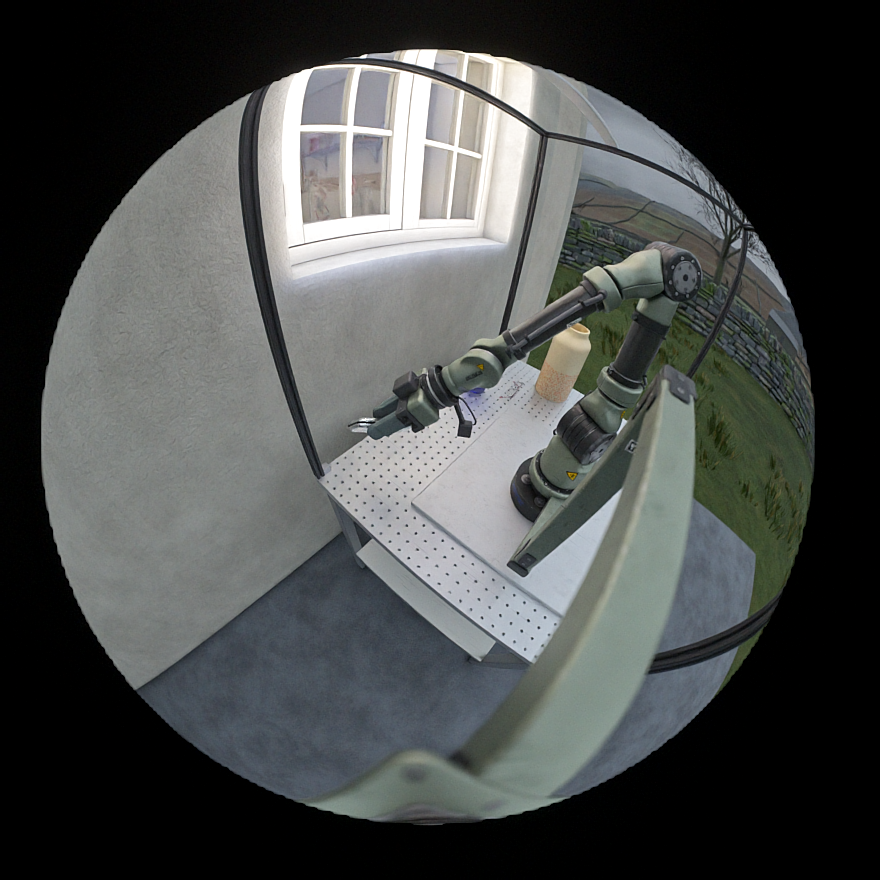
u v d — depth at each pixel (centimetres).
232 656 81.1
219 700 64.9
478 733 5.7
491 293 111.6
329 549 121.6
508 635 43.7
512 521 58.5
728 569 112.3
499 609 47.0
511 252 104.2
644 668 5.0
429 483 65.4
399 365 93.6
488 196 89.5
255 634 90.2
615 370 37.6
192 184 22.8
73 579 22.1
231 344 47.0
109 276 20.2
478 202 88.4
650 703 68.6
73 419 23.6
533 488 59.0
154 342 34.0
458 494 62.3
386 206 66.6
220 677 72.8
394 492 63.1
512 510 60.4
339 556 119.9
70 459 24.4
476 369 38.8
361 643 95.4
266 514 80.7
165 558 54.0
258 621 94.3
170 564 56.1
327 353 68.0
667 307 27.7
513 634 43.8
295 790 38.7
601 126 28.9
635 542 8.0
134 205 15.5
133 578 45.4
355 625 100.2
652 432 12.5
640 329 32.0
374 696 81.2
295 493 87.1
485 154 73.3
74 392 22.4
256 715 65.6
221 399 51.3
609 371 38.3
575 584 49.1
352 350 74.0
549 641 7.8
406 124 48.7
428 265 75.9
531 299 147.7
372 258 61.8
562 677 5.3
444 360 113.9
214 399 49.9
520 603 47.9
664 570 7.2
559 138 47.2
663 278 25.0
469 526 57.2
